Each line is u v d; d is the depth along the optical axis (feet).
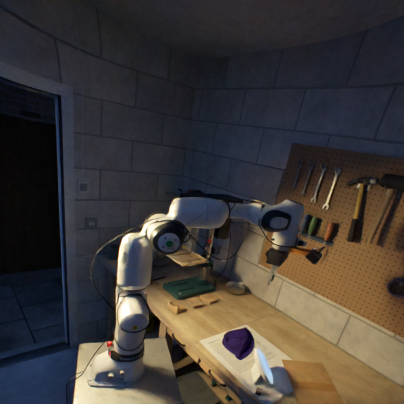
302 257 5.580
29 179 9.476
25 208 9.792
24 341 8.128
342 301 5.122
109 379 3.641
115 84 6.042
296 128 5.356
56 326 8.936
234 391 4.194
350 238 4.690
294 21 4.323
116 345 3.623
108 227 7.340
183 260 5.765
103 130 6.290
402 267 4.333
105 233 7.361
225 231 6.197
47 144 9.374
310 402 4.047
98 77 5.806
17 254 10.264
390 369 4.763
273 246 3.781
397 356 4.652
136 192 7.396
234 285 6.993
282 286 6.142
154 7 4.792
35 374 7.164
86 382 3.690
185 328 5.162
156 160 7.357
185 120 7.371
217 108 6.758
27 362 7.466
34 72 5.234
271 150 5.835
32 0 5.037
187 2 4.402
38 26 5.117
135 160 7.022
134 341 3.562
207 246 6.218
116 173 6.876
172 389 3.811
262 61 5.666
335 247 5.064
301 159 5.289
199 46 6.000
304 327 5.844
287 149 5.563
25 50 5.104
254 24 4.591
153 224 3.043
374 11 3.996
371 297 4.741
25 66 5.154
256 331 5.435
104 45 5.668
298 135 5.348
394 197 4.269
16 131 8.774
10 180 9.190
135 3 4.859
